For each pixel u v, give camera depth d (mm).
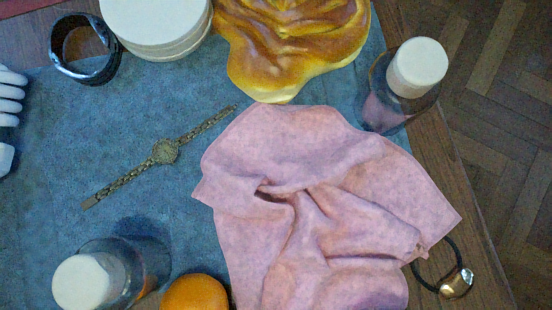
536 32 1420
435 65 311
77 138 417
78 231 417
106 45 418
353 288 413
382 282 406
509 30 1420
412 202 422
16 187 422
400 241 389
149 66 444
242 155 428
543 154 1356
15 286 409
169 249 416
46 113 435
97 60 445
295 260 391
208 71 443
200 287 371
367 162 403
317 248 390
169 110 427
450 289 404
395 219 399
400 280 396
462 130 1366
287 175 401
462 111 1375
